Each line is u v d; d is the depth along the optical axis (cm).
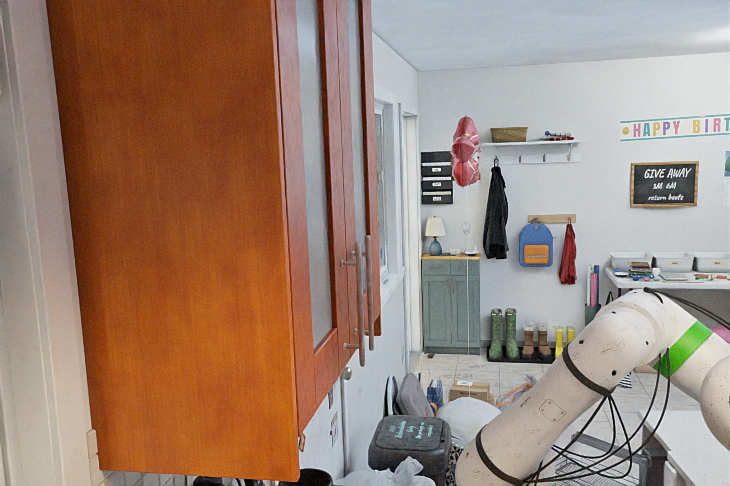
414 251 554.6
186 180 94.8
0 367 92.4
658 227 533.7
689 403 445.4
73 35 94.6
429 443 265.3
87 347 102.3
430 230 549.9
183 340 99.0
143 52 93.0
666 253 531.8
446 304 552.3
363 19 150.9
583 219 543.8
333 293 123.6
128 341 100.8
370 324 138.3
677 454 241.6
